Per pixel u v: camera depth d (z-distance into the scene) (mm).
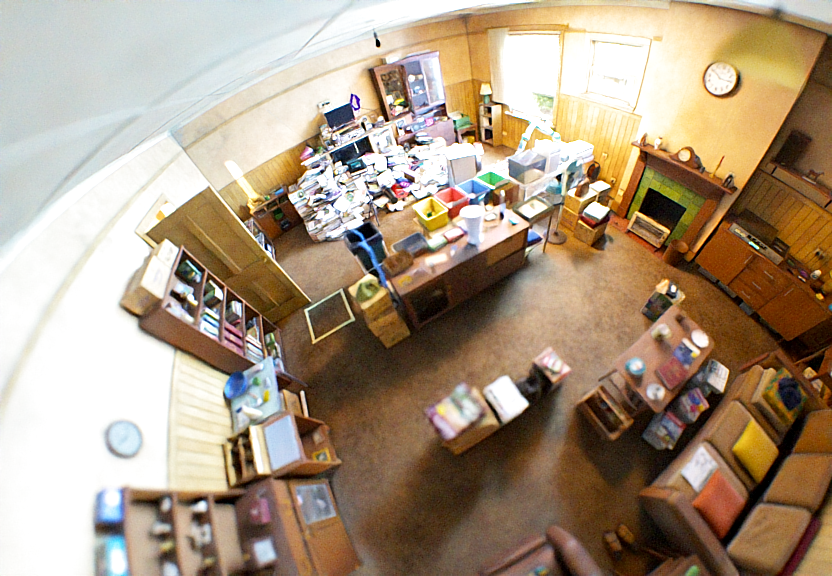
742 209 1795
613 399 1802
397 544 1764
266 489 1456
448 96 4669
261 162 4037
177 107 1381
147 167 2134
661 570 958
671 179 2247
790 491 721
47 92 172
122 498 714
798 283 1292
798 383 1008
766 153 1307
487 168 4597
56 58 131
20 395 526
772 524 677
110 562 489
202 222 2108
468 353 2635
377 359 2830
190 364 1818
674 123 1863
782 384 1089
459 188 3138
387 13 1477
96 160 945
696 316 2162
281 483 1571
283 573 1123
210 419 1726
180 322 1622
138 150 1994
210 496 1174
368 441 2340
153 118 1137
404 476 2093
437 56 3745
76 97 261
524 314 2732
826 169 855
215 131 3258
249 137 3625
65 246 987
